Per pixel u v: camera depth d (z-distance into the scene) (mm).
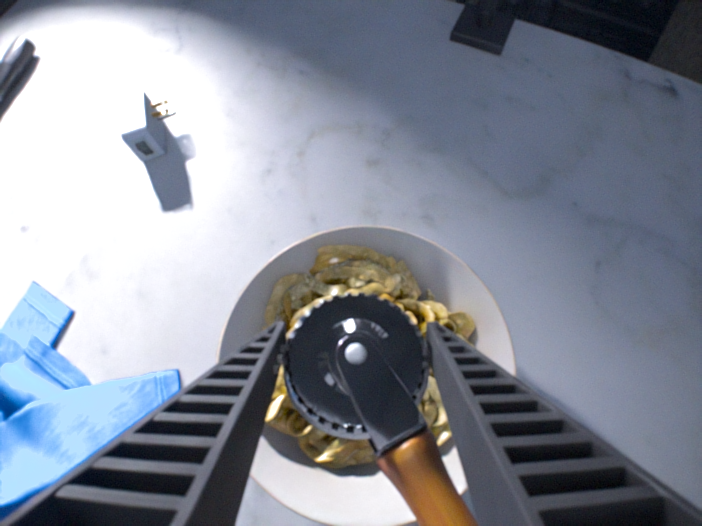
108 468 73
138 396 296
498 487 74
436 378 137
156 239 351
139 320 324
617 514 64
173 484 73
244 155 376
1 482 260
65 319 325
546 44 405
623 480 72
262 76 412
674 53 747
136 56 443
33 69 456
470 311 269
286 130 383
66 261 350
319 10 445
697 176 337
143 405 294
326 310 151
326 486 240
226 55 429
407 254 284
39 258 353
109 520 65
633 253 316
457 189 347
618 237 322
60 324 323
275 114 392
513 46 406
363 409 130
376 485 242
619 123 363
